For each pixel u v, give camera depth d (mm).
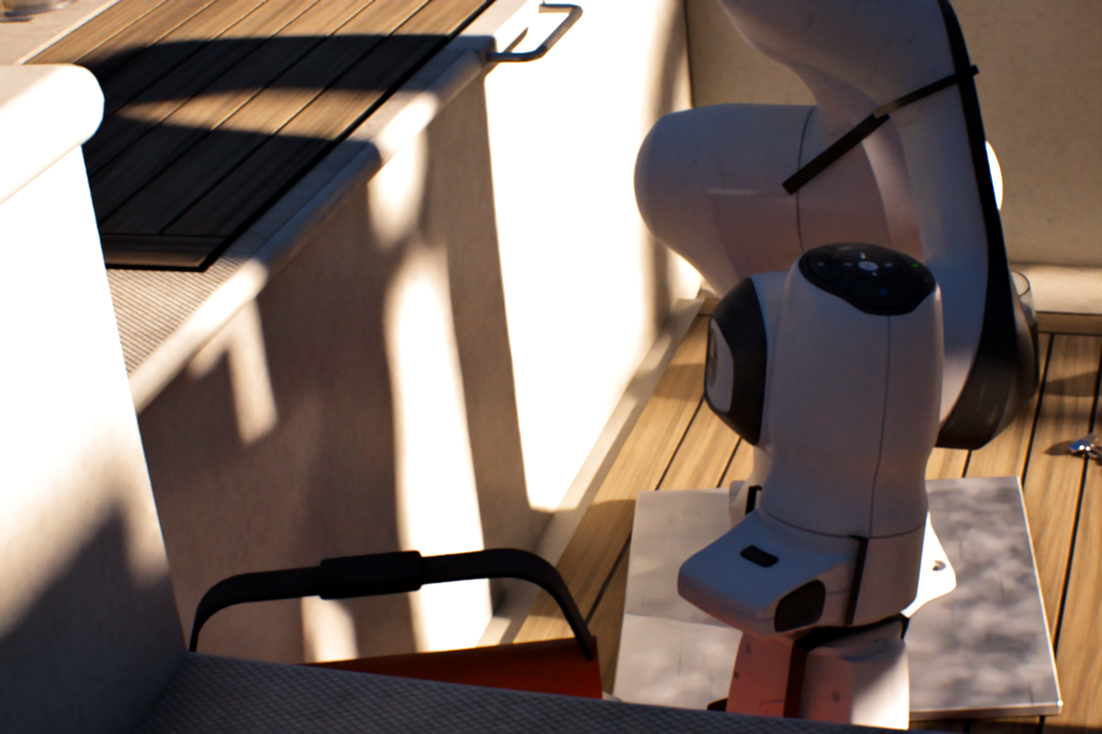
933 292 999
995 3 1946
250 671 793
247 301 1150
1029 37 1951
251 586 978
